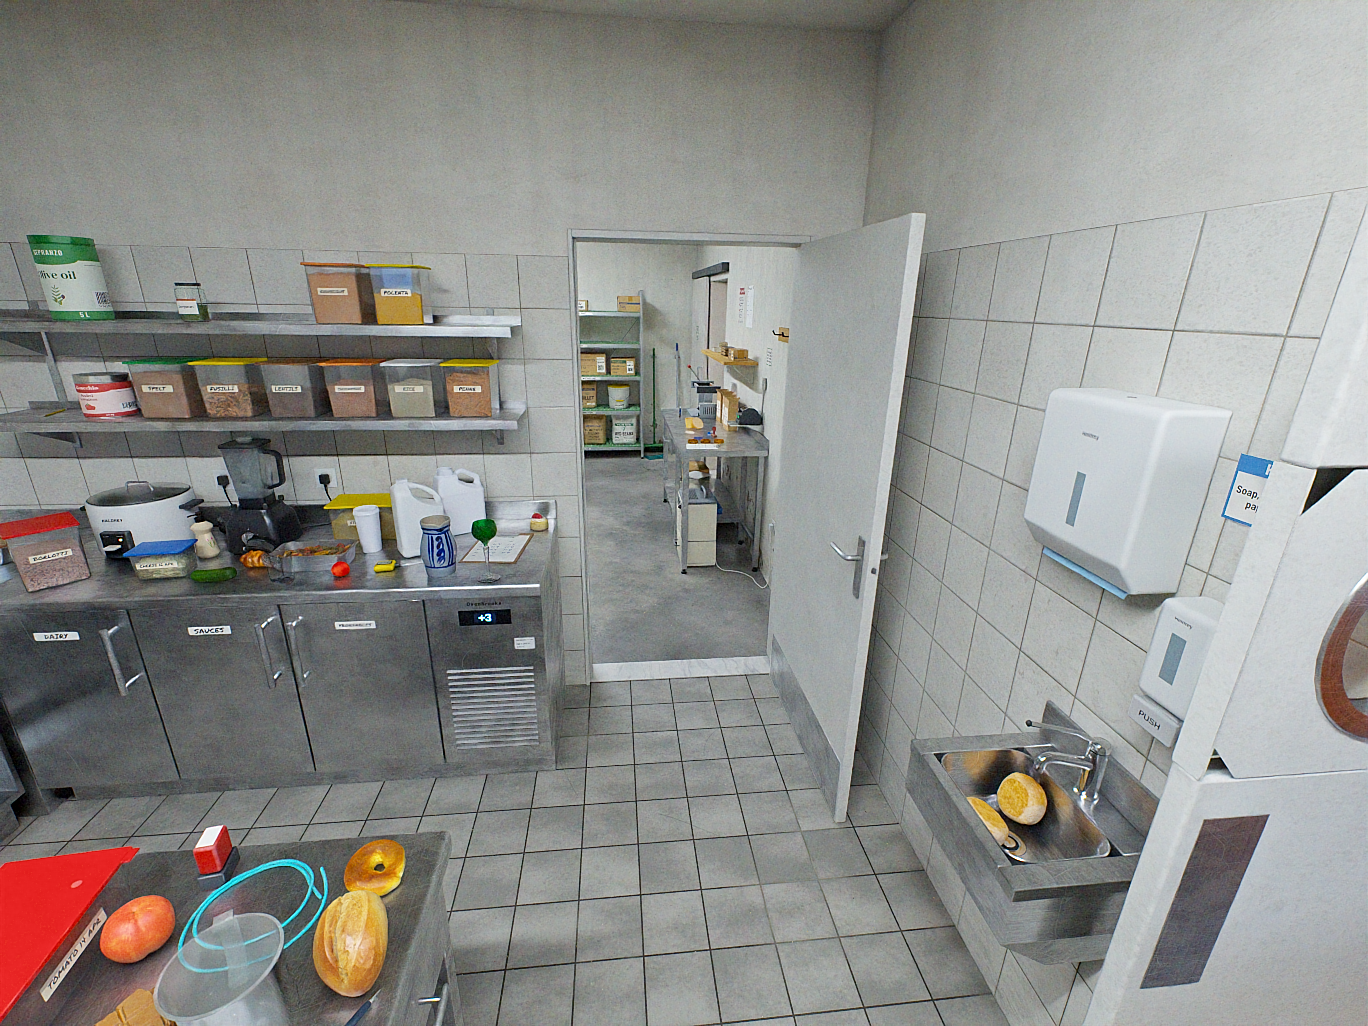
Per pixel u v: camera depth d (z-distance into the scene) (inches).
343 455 102.11
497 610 84.95
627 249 284.06
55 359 92.70
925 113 78.59
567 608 115.86
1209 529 42.06
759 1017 65.50
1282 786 29.22
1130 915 32.49
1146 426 40.82
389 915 38.54
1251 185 38.84
